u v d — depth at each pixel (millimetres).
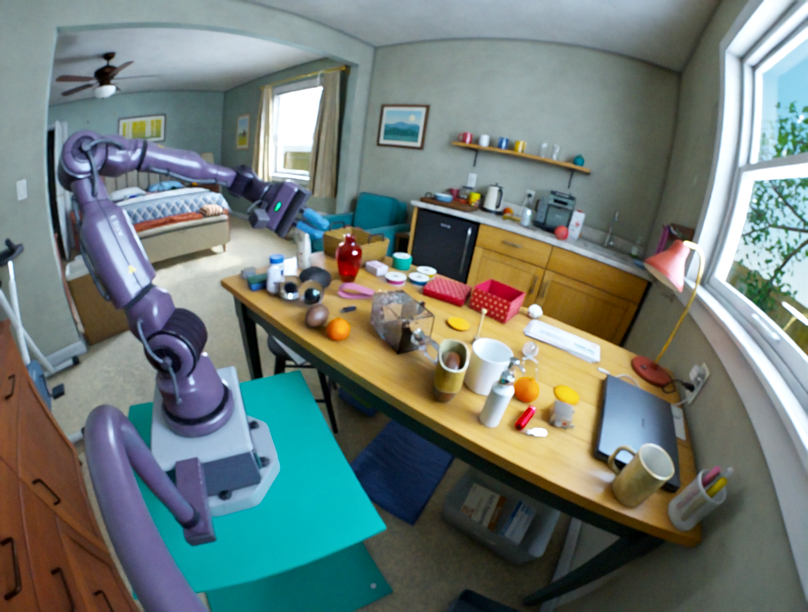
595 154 1782
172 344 319
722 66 468
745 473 257
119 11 590
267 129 3551
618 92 1487
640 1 653
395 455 1270
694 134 959
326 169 3179
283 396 713
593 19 1053
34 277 892
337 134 2956
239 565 341
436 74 2208
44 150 695
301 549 398
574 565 727
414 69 2293
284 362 1406
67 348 1206
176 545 328
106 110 2480
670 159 1453
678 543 304
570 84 1667
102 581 311
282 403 691
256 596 623
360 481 1122
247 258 3144
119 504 73
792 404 202
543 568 823
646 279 1404
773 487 167
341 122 2966
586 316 1714
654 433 510
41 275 939
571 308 1758
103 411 117
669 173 1453
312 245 2679
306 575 739
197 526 250
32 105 472
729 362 451
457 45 1992
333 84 2683
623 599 367
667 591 260
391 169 2833
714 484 296
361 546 873
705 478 310
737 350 429
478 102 2124
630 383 719
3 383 306
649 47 1040
